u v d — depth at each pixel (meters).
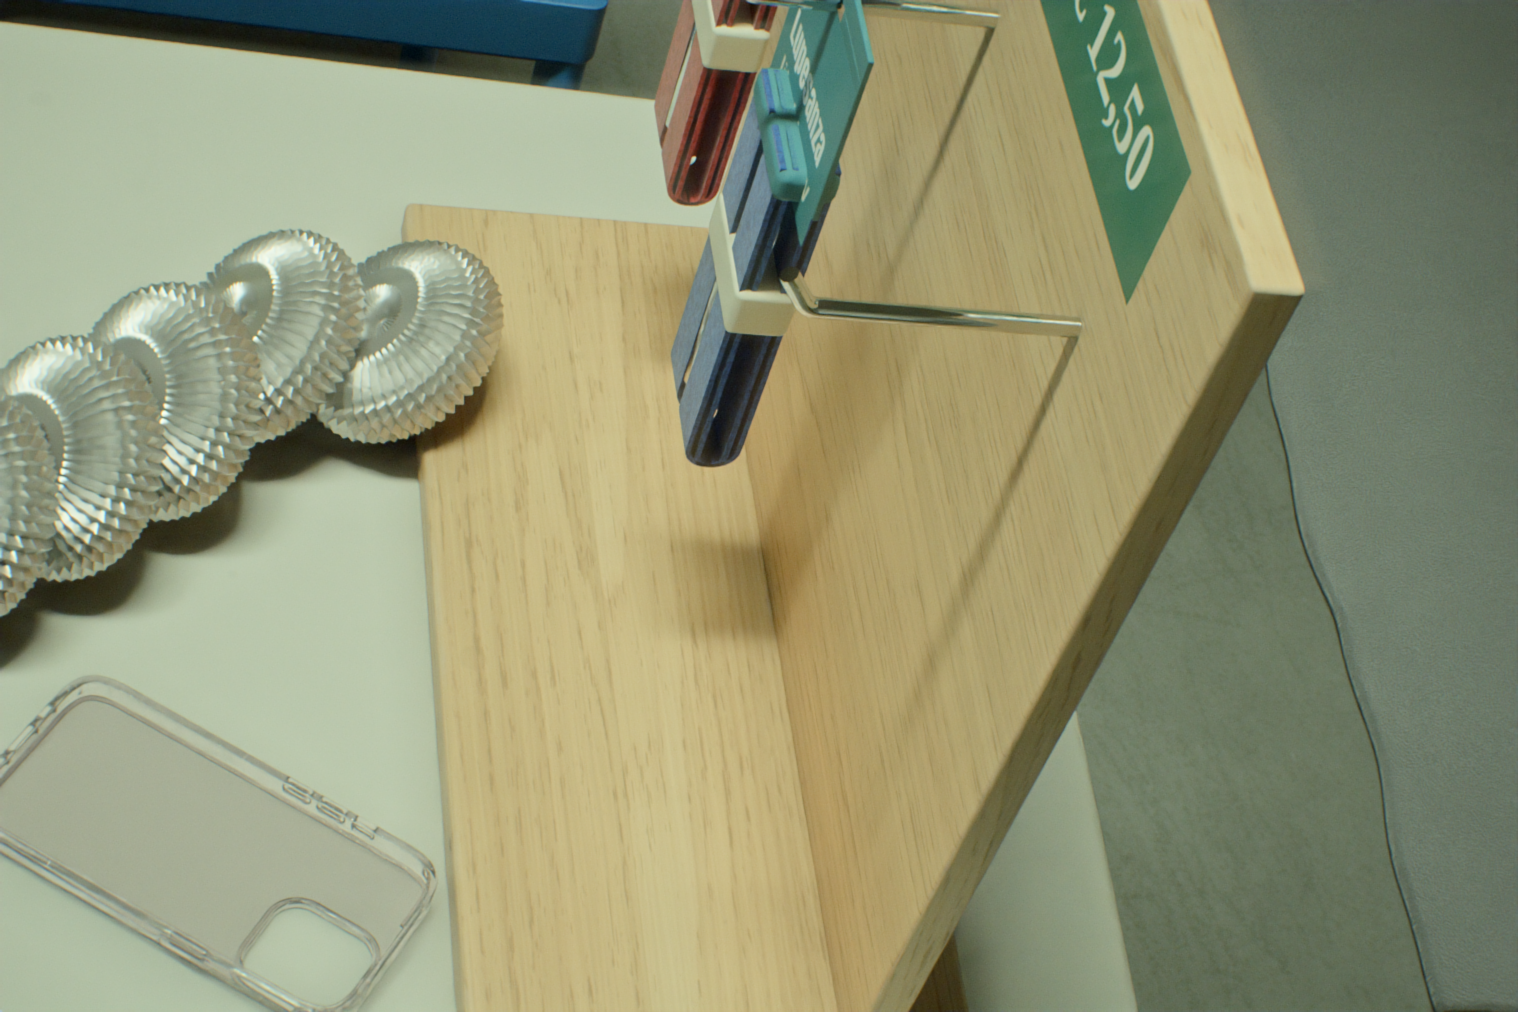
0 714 1.006
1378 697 2.175
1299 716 2.157
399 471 1.121
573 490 1.112
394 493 1.113
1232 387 0.725
